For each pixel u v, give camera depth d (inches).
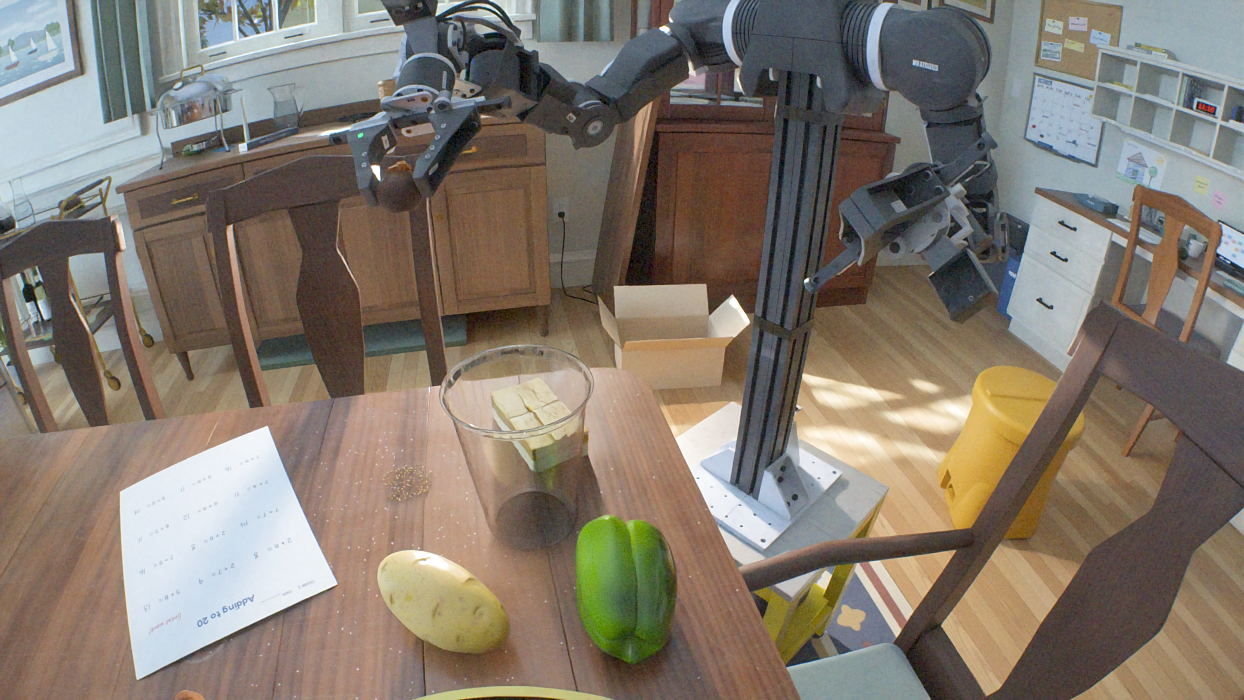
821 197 26.46
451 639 14.14
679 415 75.65
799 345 31.02
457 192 75.79
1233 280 54.15
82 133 64.82
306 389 77.85
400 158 33.91
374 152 17.68
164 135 71.89
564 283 108.24
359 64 78.06
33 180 64.22
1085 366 18.61
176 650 13.10
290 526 18.56
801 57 22.04
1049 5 86.18
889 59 19.72
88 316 73.67
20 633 11.48
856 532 35.75
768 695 14.28
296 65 74.13
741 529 34.01
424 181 16.57
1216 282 51.74
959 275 15.47
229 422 23.55
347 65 77.51
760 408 33.11
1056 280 83.64
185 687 12.20
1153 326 61.79
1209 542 49.97
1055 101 93.62
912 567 53.55
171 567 15.84
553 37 81.65
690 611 16.87
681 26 25.27
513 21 75.70
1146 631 14.43
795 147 25.23
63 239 28.02
